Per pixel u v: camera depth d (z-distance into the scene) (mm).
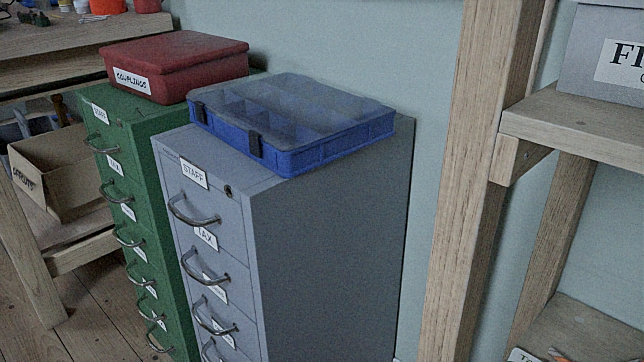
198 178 727
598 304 762
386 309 1090
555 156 721
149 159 923
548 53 671
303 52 1052
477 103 353
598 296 756
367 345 1085
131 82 994
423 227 985
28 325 1477
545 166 739
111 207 1204
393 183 904
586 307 760
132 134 880
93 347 1397
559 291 805
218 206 718
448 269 440
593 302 767
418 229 998
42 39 1136
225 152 758
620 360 669
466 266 422
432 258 450
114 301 1565
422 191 949
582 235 737
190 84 969
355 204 833
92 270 1706
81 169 1516
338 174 764
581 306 762
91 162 1536
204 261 854
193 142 794
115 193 1125
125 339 1425
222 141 795
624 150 291
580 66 357
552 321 735
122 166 1001
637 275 698
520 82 349
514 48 320
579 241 745
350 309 961
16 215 1270
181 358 1270
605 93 352
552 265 734
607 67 344
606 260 724
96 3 1317
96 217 1576
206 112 806
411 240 1027
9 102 1223
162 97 936
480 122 357
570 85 367
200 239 827
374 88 938
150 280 1151
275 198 674
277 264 732
